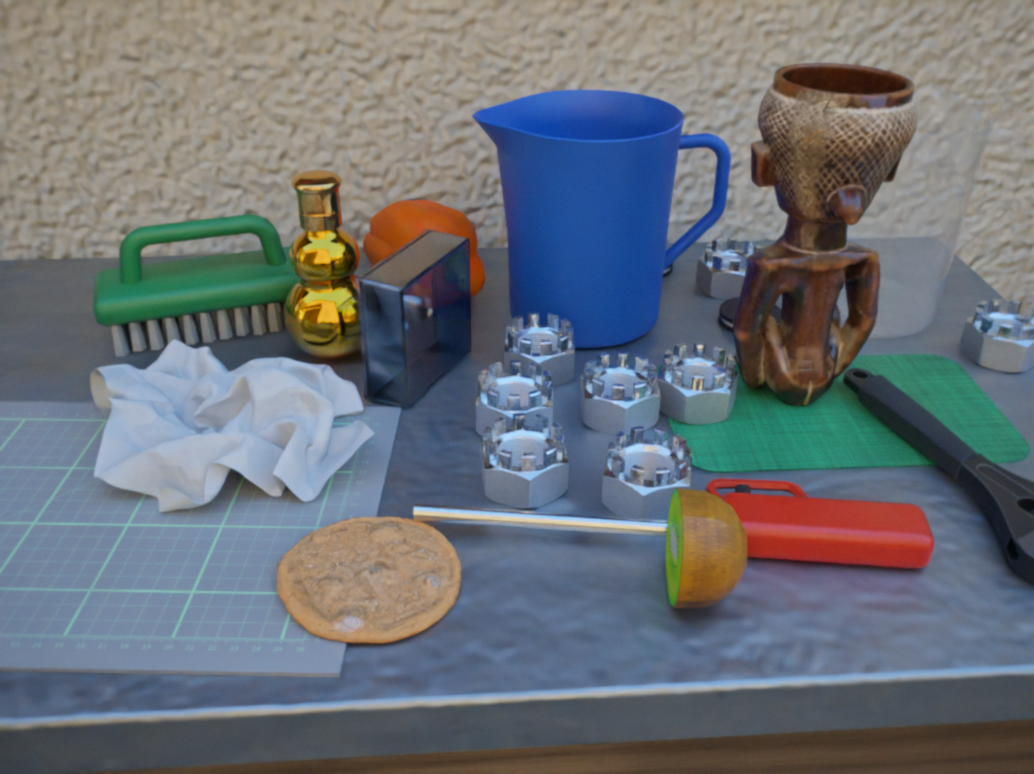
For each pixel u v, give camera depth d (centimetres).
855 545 49.1
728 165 68.3
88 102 77.1
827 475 56.8
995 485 53.3
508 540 51.8
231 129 79.0
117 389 57.0
